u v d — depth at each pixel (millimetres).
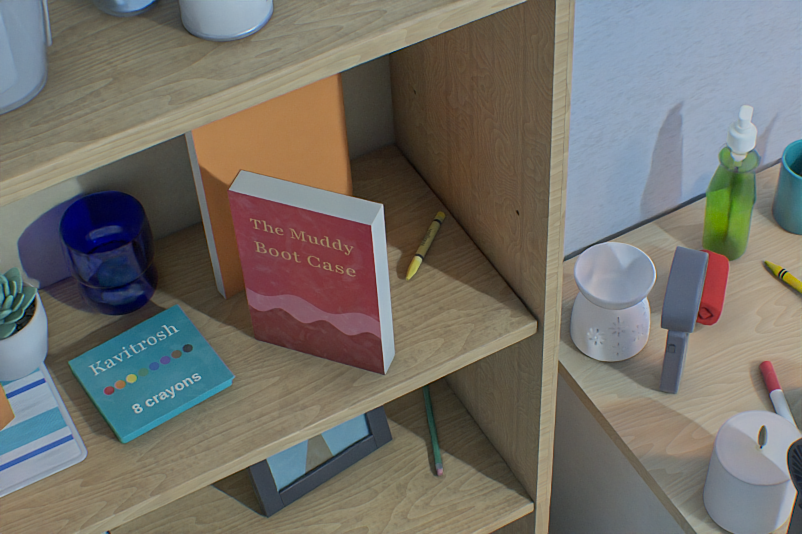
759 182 1968
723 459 1562
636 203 1913
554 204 1279
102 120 983
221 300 1434
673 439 1704
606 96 1736
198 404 1353
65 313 1431
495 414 1634
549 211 1282
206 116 1000
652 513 1746
